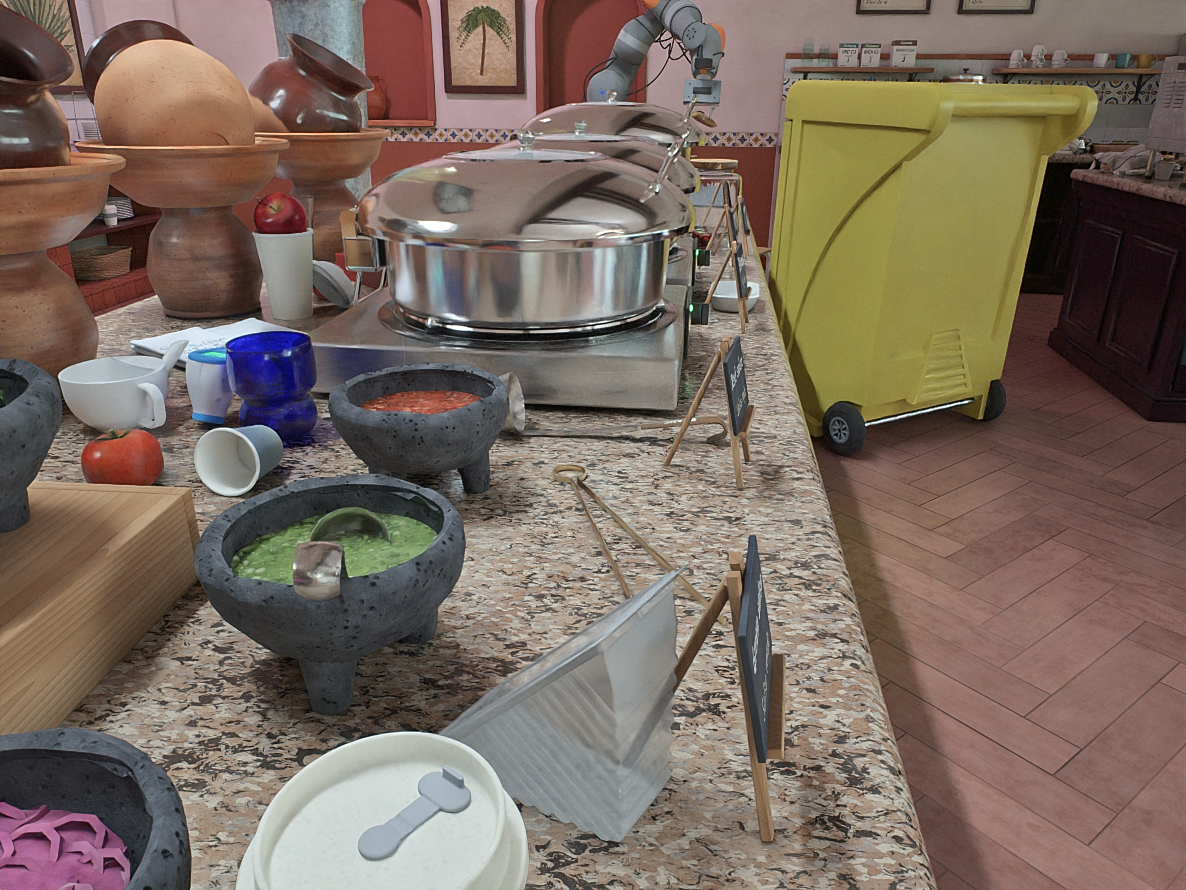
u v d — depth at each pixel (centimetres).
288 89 162.8
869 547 260.3
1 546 54.2
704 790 45.1
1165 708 192.7
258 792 44.7
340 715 50.3
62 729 34.9
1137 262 385.0
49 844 32.3
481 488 78.1
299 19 181.9
